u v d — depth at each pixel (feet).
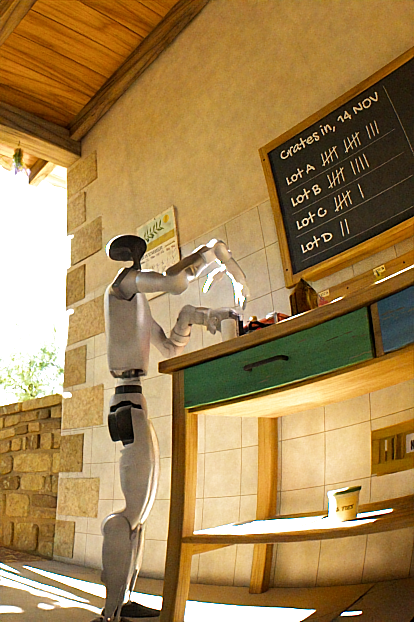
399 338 2.629
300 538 2.836
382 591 2.699
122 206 9.636
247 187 6.823
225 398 4.040
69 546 7.983
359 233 4.807
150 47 9.362
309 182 5.676
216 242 4.658
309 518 3.596
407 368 3.102
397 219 4.310
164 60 9.392
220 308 4.982
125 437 4.384
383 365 2.912
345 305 3.120
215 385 4.193
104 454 8.088
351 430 4.279
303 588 3.870
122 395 4.823
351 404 4.400
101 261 9.811
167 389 7.277
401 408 3.752
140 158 9.462
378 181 4.638
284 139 6.175
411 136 4.206
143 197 9.107
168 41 9.162
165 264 8.061
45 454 9.716
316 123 5.686
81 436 8.777
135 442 4.267
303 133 5.885
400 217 4.272
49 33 9.652
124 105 10.392
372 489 3.711
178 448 4.396
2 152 12.585
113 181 10.120
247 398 3.897
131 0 8.886
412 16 4.170
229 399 4.082
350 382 3.416
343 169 5.175
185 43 8.862
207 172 7.703
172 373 4.799
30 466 9.992
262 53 6.930
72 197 11.430
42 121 11.308
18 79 10.682
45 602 4.938
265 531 3.486
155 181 8.889
